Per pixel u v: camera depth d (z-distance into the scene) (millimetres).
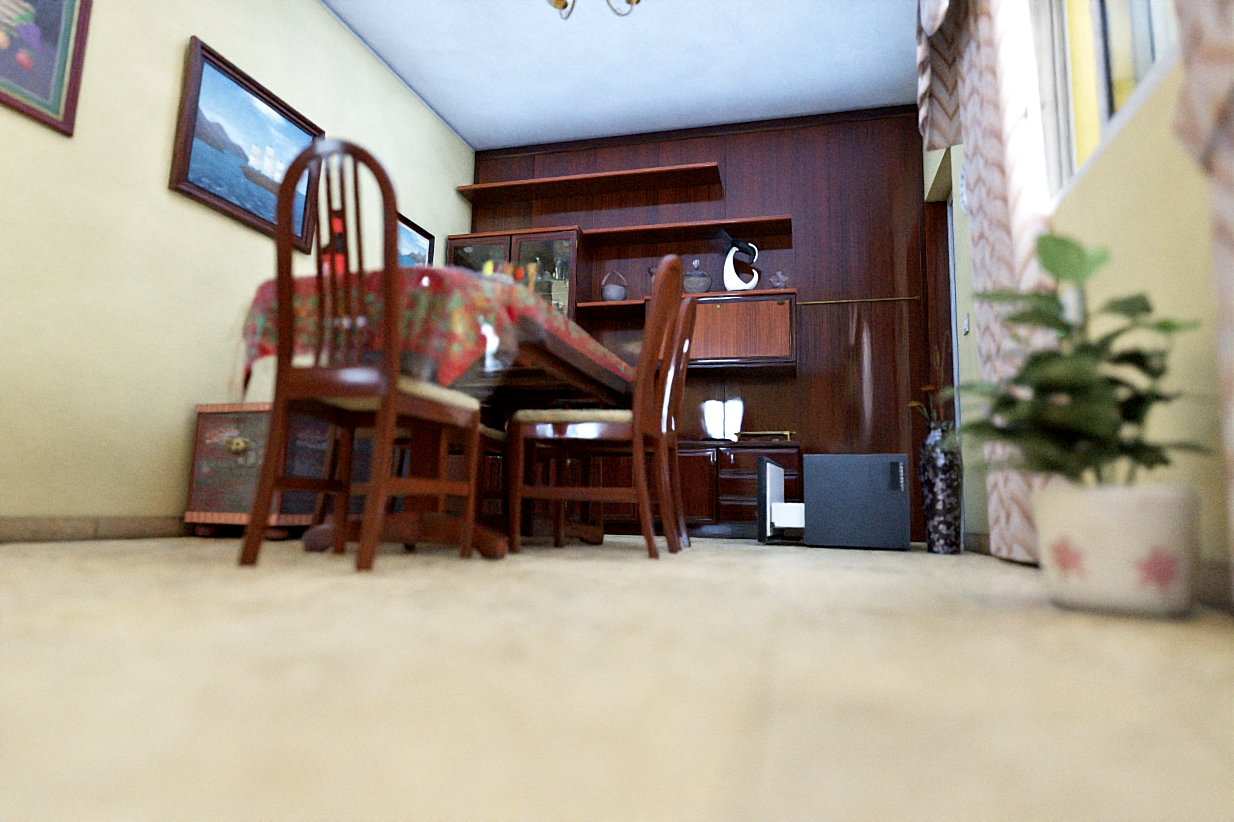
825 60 4014
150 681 601
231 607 1021
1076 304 1904
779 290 4108
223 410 2783
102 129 2531
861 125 4480
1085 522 1191
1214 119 1033
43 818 343
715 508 3942
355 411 2144
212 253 2967
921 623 1024
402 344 1816
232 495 2727
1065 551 1217
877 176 4412
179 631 829
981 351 2670
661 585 1450
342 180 1731
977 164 2617
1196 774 439
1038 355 1279
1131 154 1628
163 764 415
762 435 4189
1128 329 1330
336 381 1731
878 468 3089
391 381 1700
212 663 672
